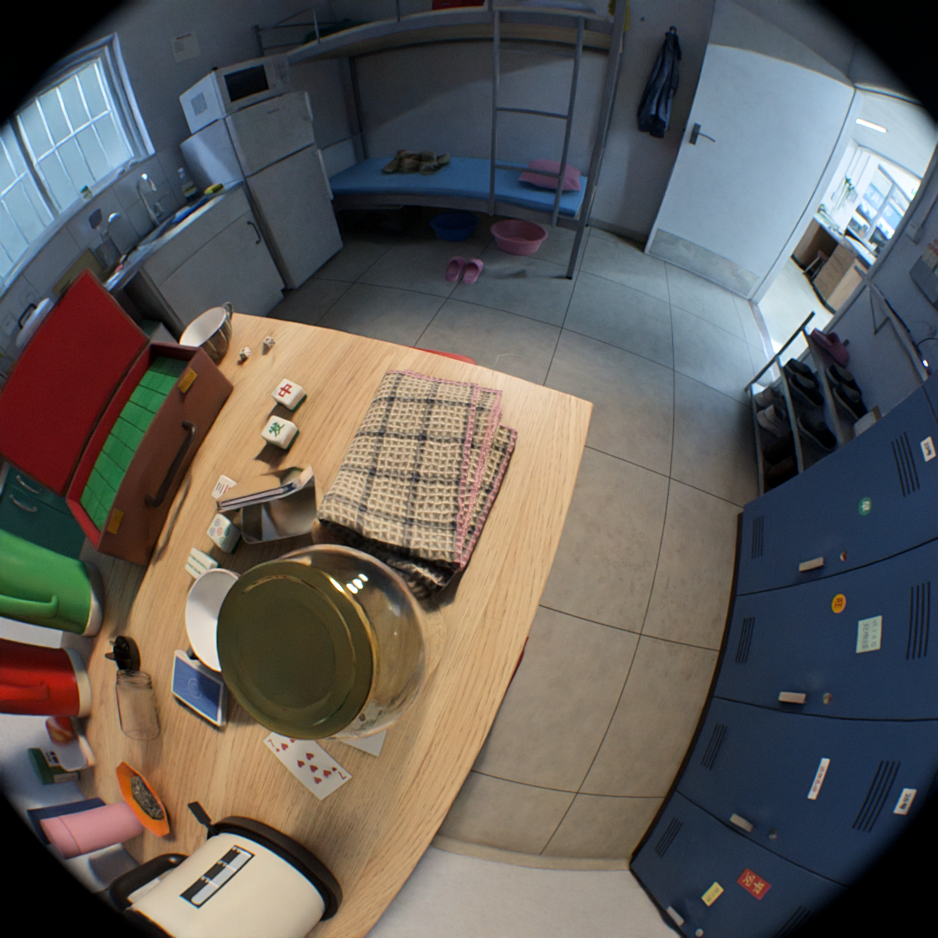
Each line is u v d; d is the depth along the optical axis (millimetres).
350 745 220
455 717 238
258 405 383
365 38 580
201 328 418
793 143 587
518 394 384
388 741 225
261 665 103
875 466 374
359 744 220
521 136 1534
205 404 348
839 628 355
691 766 570
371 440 332
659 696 788
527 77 1100
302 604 116
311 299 1599
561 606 946
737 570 930
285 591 117
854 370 705
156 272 772
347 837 165
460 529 293
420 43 935
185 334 391
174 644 244
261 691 97
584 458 1164
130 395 323
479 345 1401
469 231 1769
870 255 1097
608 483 1121
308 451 353
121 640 218
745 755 414
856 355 687
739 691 594
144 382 330
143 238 809
